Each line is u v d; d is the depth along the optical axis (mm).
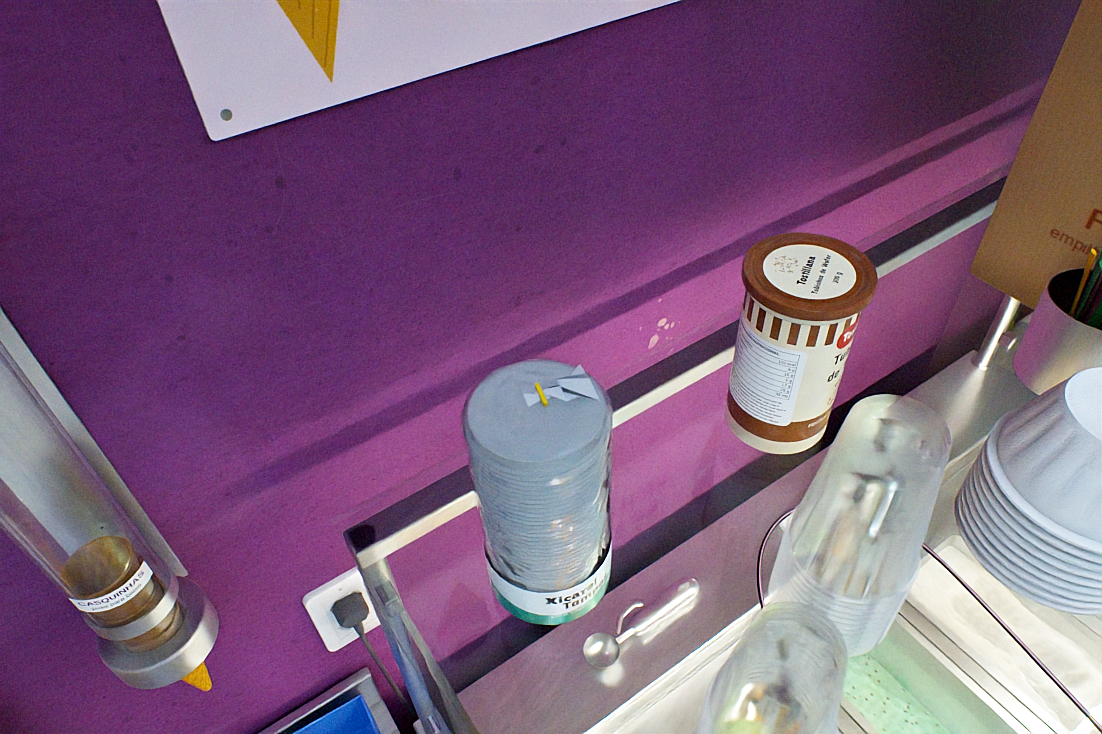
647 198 757
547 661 974
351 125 535
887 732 1078
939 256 1244
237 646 782
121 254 494
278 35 469
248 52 464
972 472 587
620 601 1030
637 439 1015
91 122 442
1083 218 697
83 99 434
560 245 723
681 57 677
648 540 1217
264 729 858
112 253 491
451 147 593
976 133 1078
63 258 475
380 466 753
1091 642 1051
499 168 631
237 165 505
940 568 1160
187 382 576
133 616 557
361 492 759
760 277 571
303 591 794
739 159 805
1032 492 516
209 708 813
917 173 1045
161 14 432
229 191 512
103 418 552
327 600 812
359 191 568
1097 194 678
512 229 677
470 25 538
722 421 1130
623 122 681
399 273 633
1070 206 703
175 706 779
